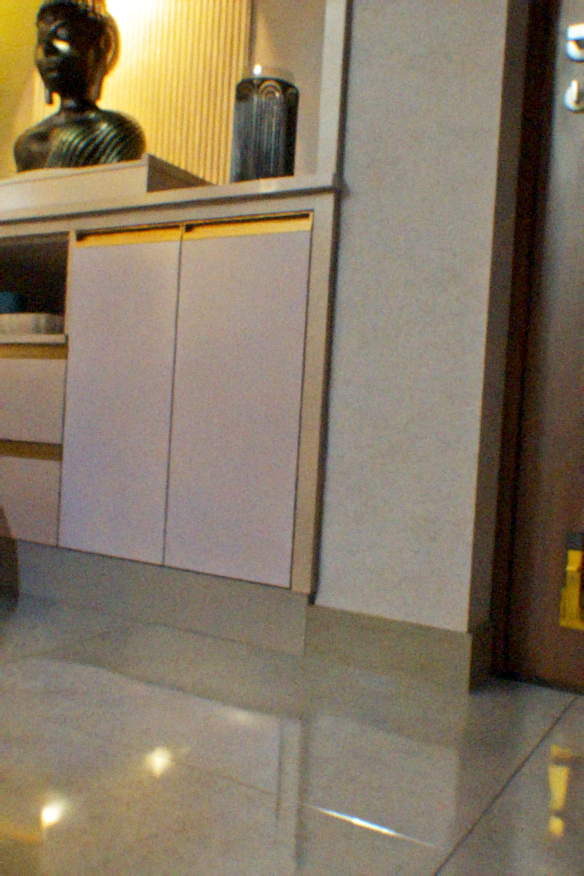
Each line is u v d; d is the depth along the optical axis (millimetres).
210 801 894
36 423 1798
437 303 1354
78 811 855
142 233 1676
